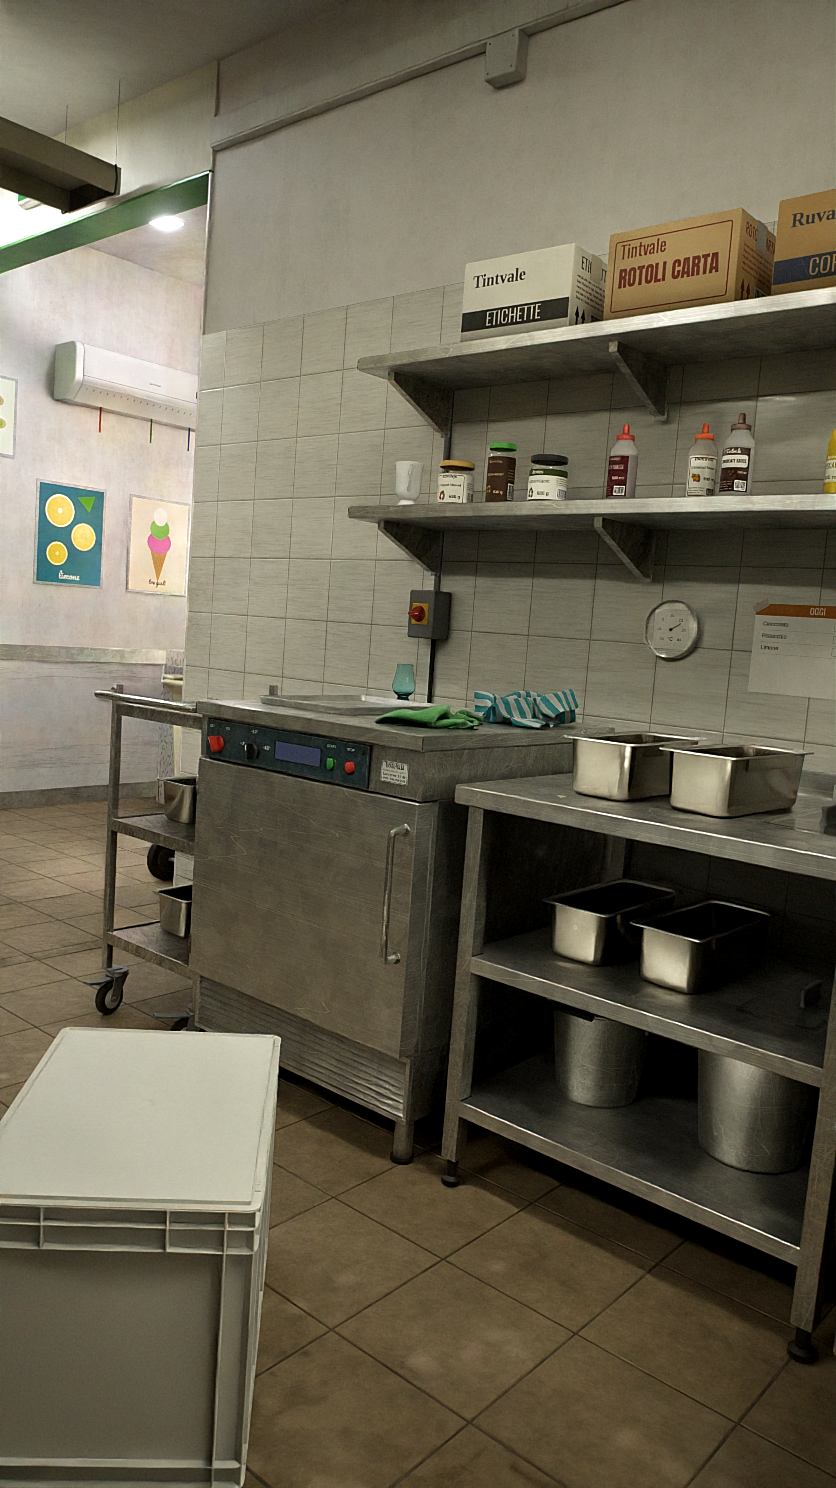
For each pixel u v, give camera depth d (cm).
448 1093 227.2
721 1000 205.2
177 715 284.6
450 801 225.8
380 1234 208.3
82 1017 307.7
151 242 588.6
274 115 347.9
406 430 319.4
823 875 170.4
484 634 303.1
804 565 242.4
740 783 199.4
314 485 346.2
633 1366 174.9
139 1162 147.6
